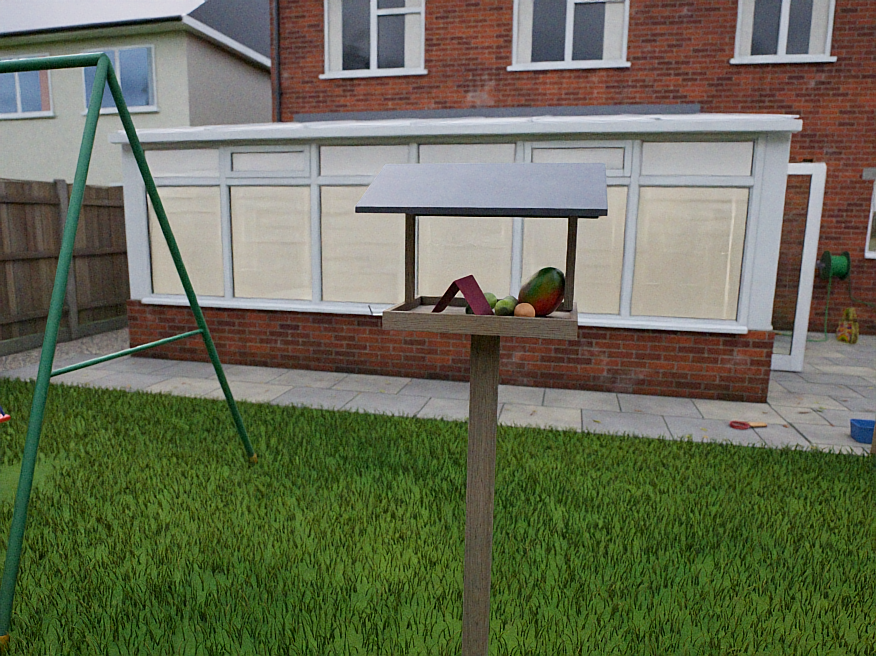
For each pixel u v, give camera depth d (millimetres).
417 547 2589
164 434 3994
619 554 2612
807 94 7871
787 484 3340
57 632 1995
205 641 1983
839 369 6134
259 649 1964
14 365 5788
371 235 5534
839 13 7623
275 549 2614
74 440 3809
